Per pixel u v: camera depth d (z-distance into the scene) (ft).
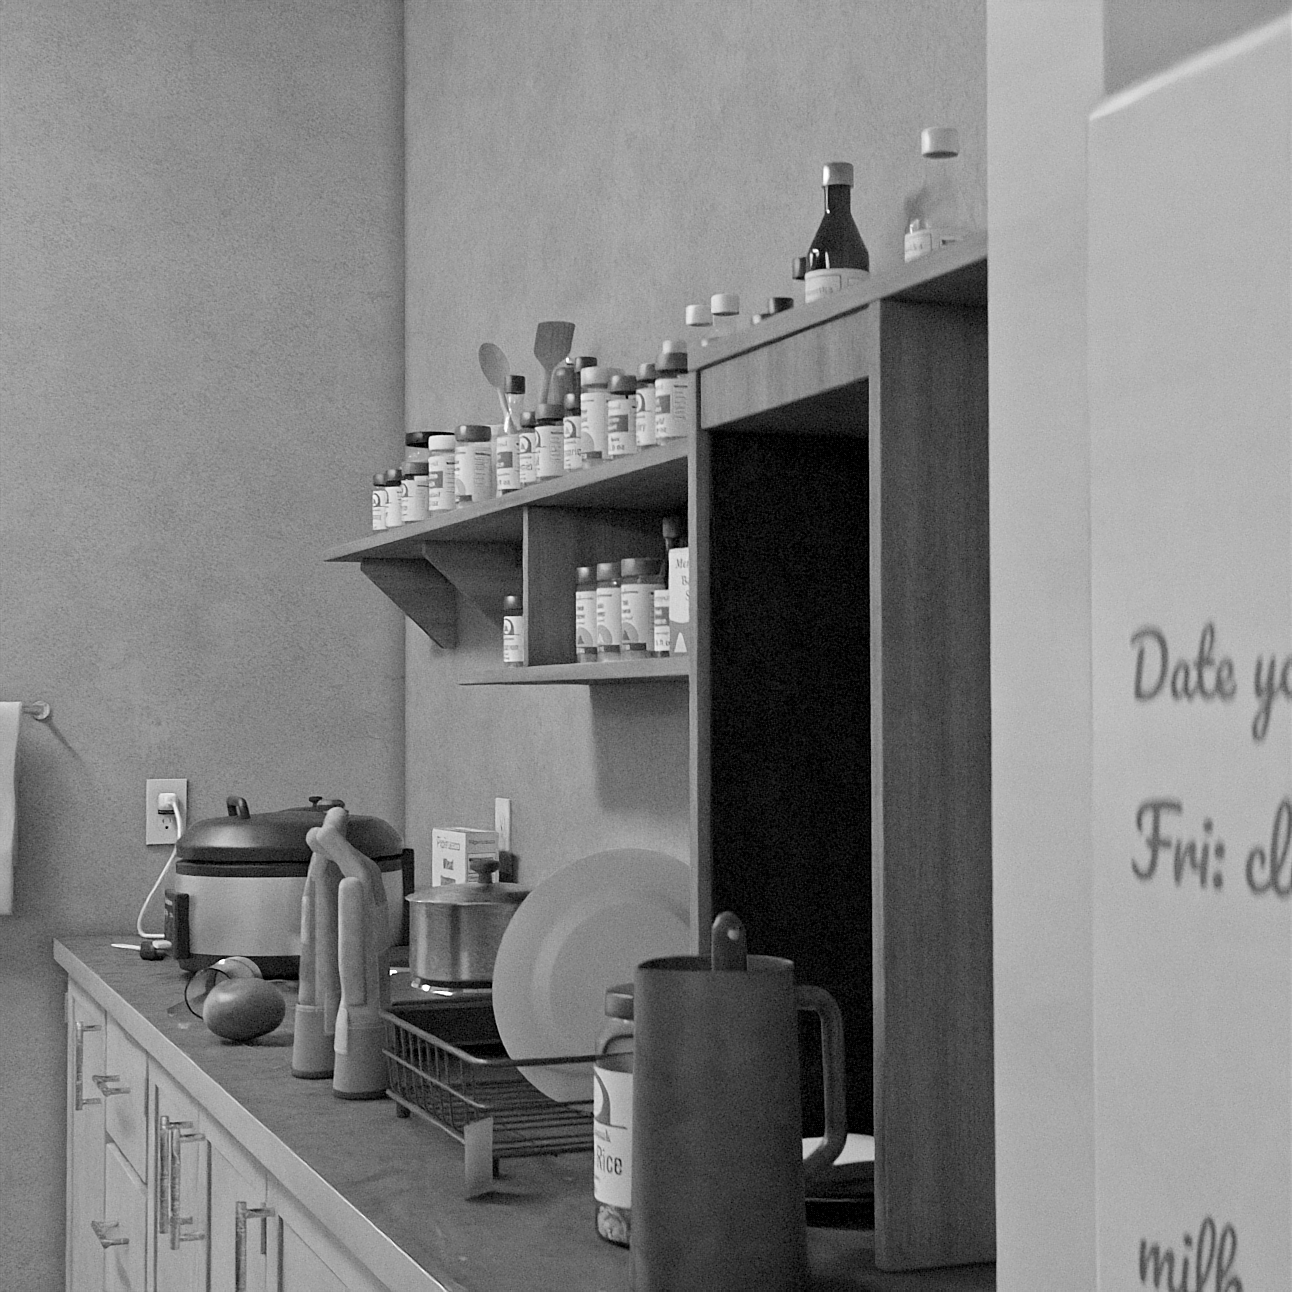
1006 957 2.615
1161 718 2.148
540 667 8.843
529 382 11.052
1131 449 2.199
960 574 5.099
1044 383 2.544
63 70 12.699
